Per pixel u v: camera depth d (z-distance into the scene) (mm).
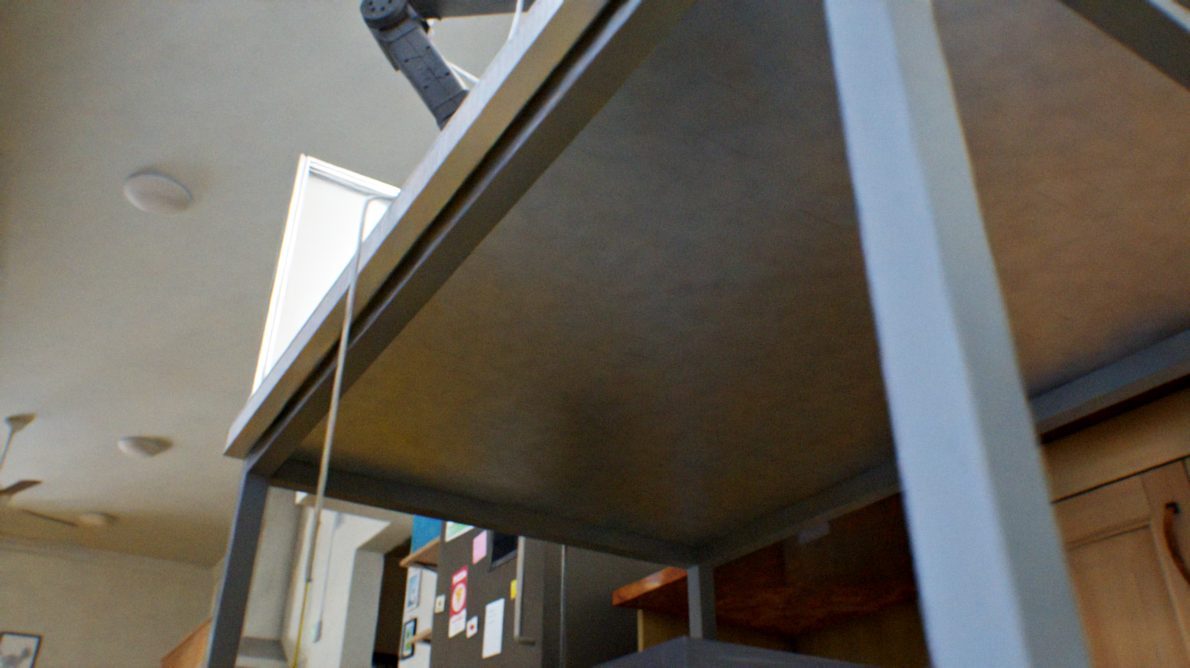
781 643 2672
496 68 855
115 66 3854
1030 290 1141
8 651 8391
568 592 2495
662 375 1322
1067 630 337
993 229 1038
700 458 1567
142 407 6482
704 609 1893
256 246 4903
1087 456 1518
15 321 5530
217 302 5357
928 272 402
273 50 3782
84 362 5946
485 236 984
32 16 3638
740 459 1571
